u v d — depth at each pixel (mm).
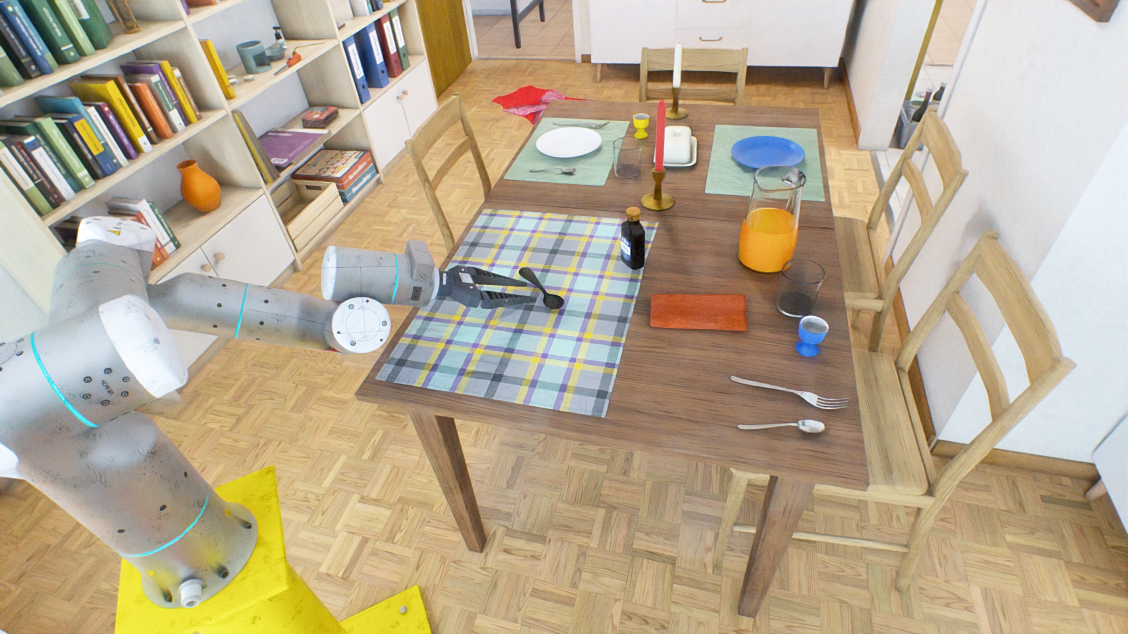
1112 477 1492
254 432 2013
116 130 1840
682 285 1271
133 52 2128
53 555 1723
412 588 1555
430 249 2760
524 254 1399
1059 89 1303
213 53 2147
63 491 637
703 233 1409
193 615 796
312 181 2905
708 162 1667
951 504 1632
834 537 1377
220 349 2337
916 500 1208
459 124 3804
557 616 1489
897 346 2085
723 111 1912
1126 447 1457
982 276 1197
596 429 1003
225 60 2520
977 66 1760
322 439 1968
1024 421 1590
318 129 2822
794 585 1502
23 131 1622
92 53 1747
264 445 1968
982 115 1683
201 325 1007
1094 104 1171
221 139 2295
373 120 3106
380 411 2041
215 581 813
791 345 1114
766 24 3581
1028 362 1021
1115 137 1095
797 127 1787
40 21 1619
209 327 1013
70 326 607
